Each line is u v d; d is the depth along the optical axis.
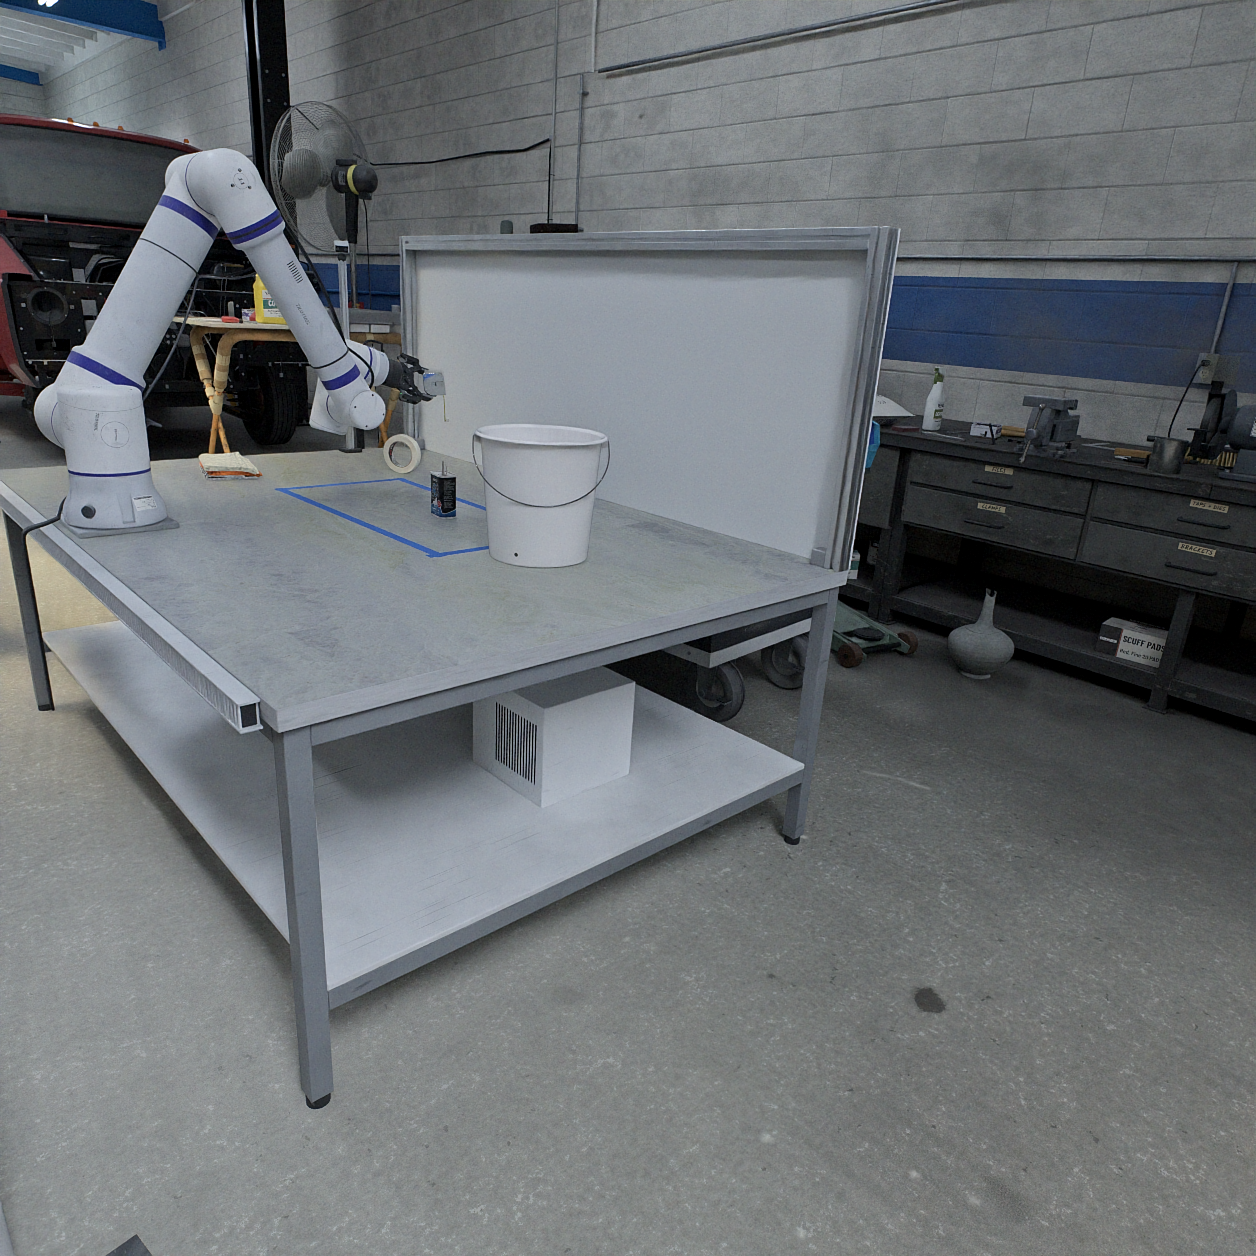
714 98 5.116
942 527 3.651
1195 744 2.972
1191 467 3.248
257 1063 1.520
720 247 2.072
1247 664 3.361
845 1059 1.608
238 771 1.971
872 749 2.789
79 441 1.875
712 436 2.250
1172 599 3.871
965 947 1.920
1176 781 2.711
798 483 2.085
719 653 2.707
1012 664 3.584
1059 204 3.904
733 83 5.004
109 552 1.803
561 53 5.935
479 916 1.563
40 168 11.889
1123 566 3.176
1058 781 2.664
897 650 3.619
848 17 4.386
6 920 1.816
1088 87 3.740
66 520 1.935
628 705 1.996
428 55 6.992
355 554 1.899
